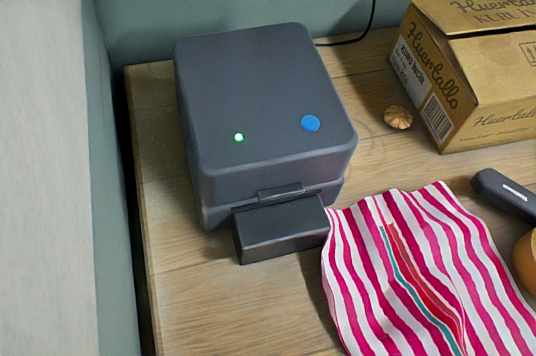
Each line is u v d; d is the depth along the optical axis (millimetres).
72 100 380
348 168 698
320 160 527
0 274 171
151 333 735
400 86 809
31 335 192
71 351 249
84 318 293
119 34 753
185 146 683
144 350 596
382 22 900
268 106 552
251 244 546
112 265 448
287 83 577
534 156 731
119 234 539
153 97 762
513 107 645
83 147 394
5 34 228
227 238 619
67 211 297
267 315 562
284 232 558
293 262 604
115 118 721
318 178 566
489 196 650
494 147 738
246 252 553
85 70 484
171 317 554
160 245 608
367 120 757
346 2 830
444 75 679
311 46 621
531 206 628
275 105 554
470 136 687
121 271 505
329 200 625
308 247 601
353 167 699
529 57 659
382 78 818
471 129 669
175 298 568
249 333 548
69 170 323
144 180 666
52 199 265
